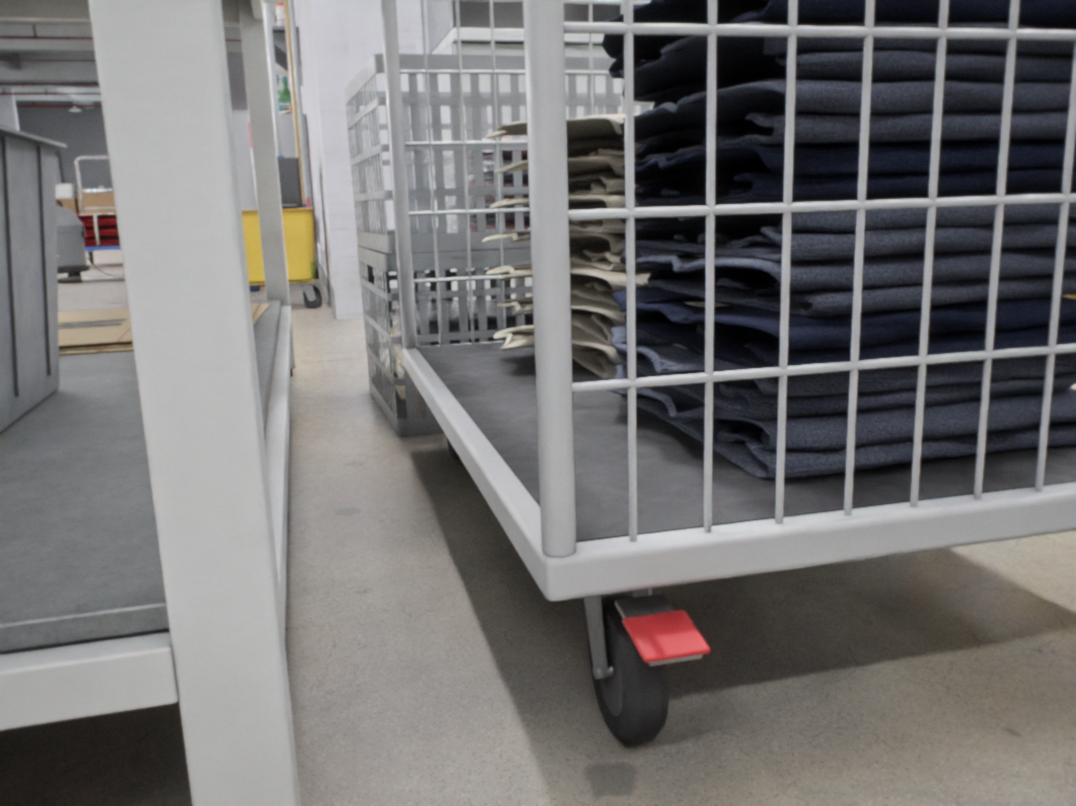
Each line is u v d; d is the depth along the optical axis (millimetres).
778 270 630
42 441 792
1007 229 676
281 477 714
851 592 861
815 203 548
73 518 585
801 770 596
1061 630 774
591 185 1199
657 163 756
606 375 1071
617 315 1039
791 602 843
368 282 1694
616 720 622
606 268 1056
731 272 959
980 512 611
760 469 691
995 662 724
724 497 639
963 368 706
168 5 383
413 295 1368
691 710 670
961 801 560
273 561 460
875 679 705
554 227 502
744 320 650
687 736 637
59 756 637
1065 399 743
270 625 448
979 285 680
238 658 447
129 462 715
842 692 688
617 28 497
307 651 778
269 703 456
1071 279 715
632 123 510
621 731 611
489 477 715
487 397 999
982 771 589
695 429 809
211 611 439
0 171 810
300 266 3491
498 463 745
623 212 518
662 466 718
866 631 783
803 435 678
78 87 26057
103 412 904
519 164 1064
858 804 561
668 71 795
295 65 4136
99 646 441
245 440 427
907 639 766
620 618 608
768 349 655
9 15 1822
